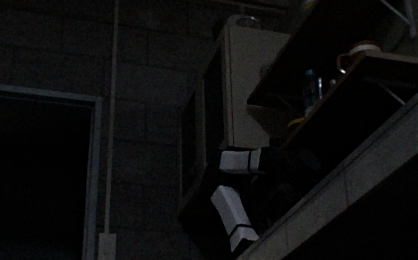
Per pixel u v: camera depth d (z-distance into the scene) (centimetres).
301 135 200.7
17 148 445.5
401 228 97.7
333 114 190.0
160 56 335.2
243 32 263.2
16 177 439.2
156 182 305.4
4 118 414.8
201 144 274.4
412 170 80.2
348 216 93.0
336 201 93.4
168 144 315.5
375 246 104.6
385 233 99.5
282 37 267.7
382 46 200.9
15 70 309.3
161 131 317.2
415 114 77.4
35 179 442.2
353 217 93.4
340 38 211.3
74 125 424.6
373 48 178.1
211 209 291.8
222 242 302.0
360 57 167.4
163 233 295.8
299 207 104.8
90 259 281.3
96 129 307.6
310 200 101.3
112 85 319.1
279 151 167.2
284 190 153.8
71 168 452.6
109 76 321.9
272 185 232.5
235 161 181.6
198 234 300.5
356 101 184.1
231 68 254.2
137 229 293.4
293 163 159.9
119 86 321.1
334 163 218.2
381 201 88.5
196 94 290.9
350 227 96.9
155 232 295.0
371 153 85.8
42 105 315.1
